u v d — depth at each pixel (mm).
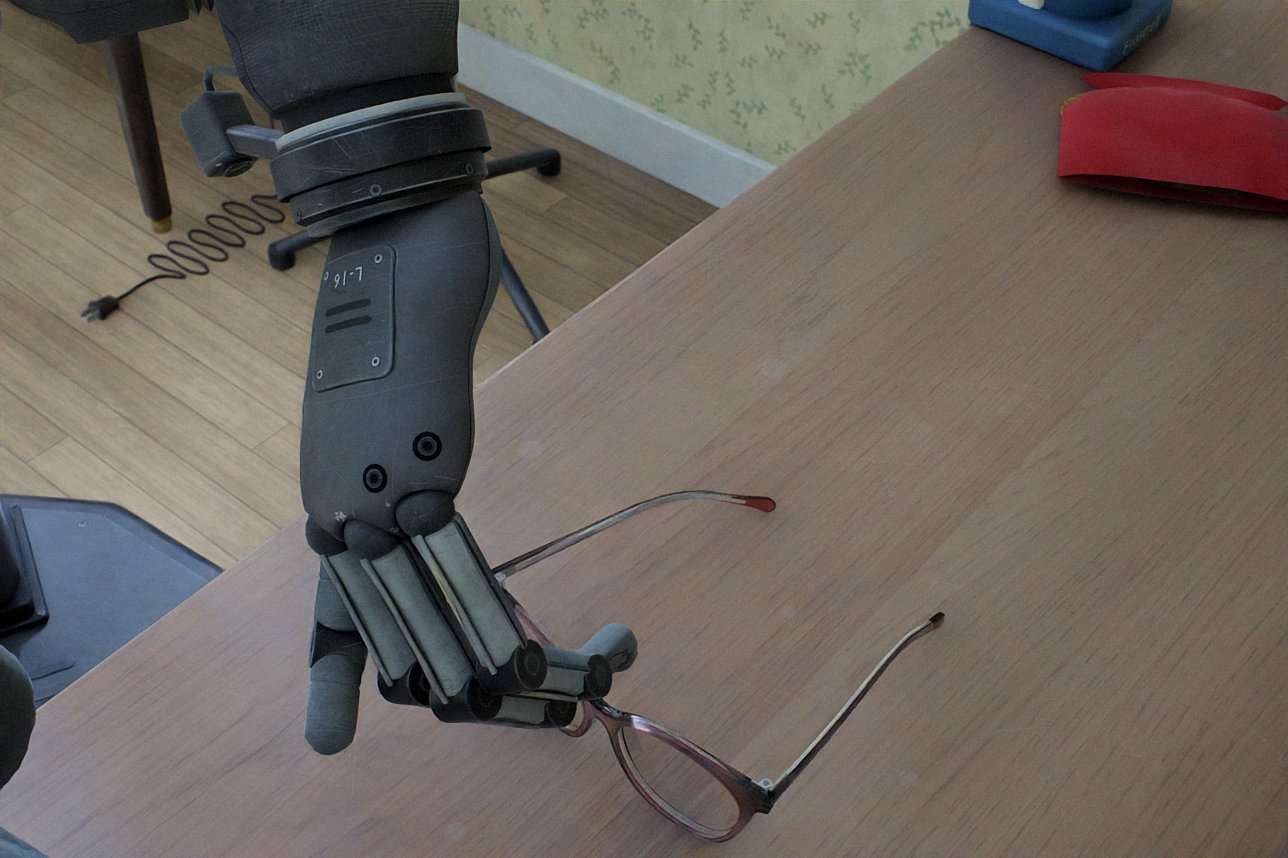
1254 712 624
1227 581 671
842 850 582
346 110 483
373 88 483
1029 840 584
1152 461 721
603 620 657
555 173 2191
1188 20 992
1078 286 808
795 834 587
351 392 488
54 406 1871
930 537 689
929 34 1793
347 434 487
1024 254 827
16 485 1781
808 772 606
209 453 1817
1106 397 751
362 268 492
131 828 588
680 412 744
